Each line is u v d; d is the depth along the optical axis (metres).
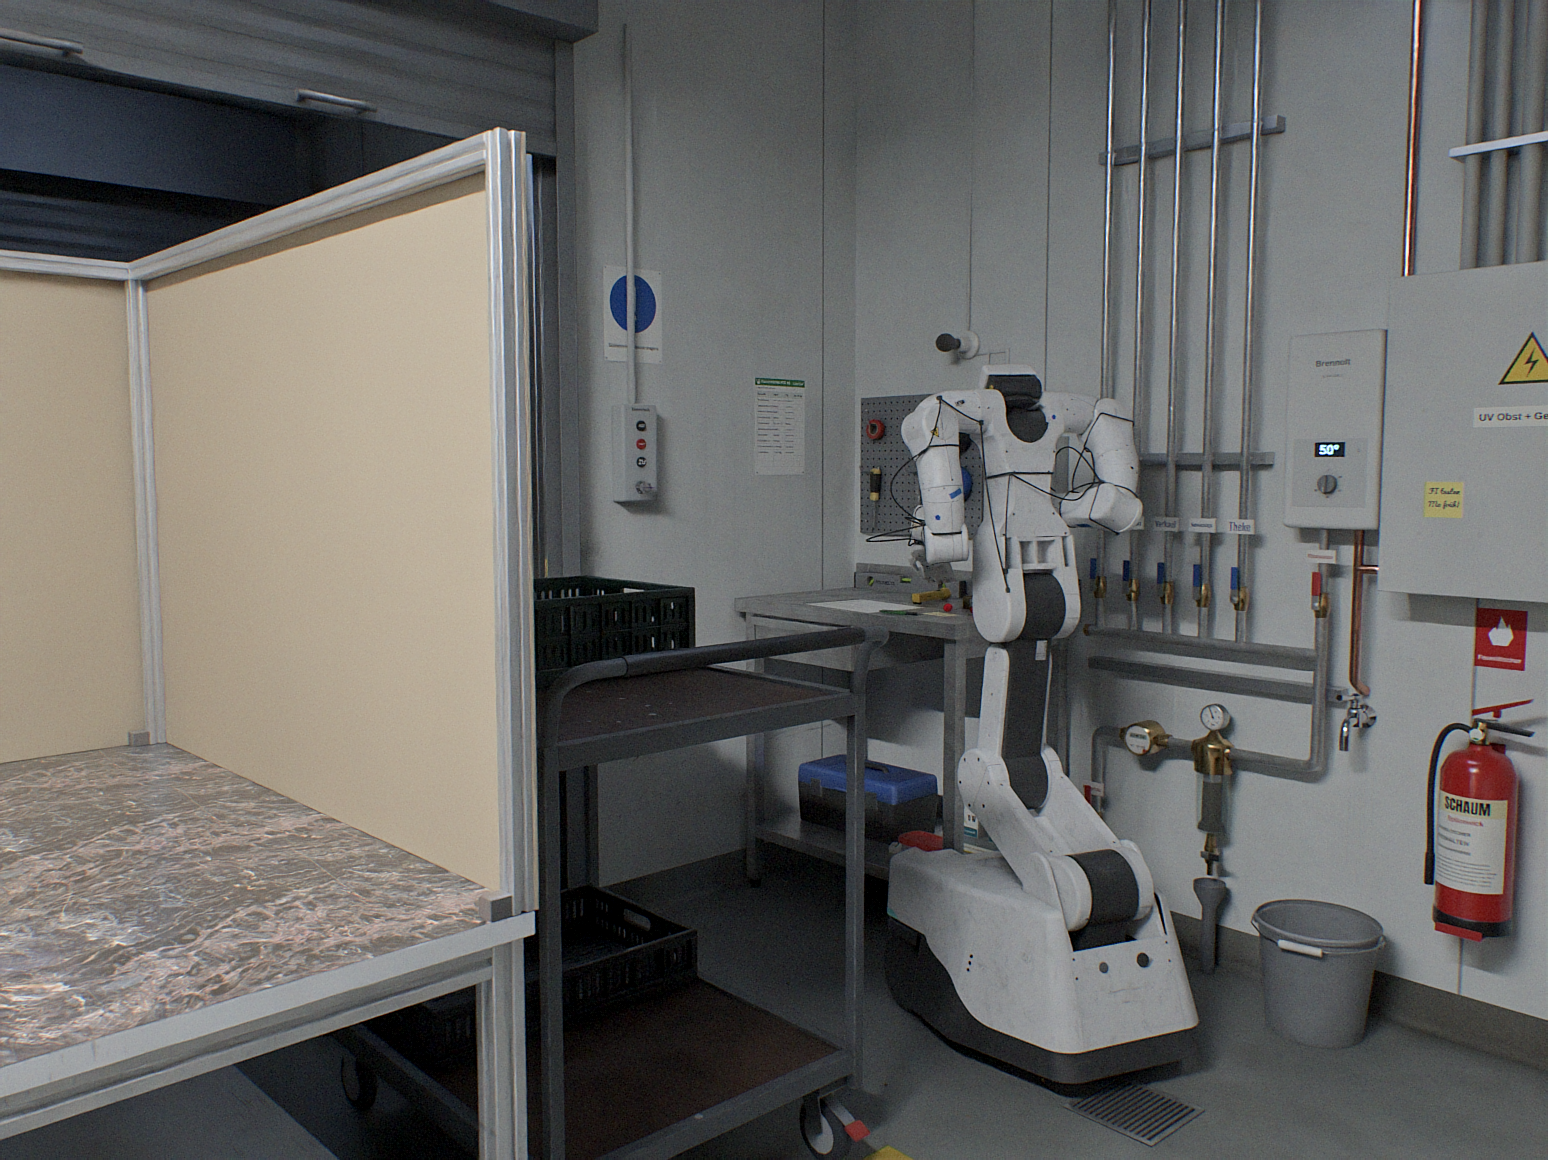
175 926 1.436
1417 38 2.727
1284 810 3.085
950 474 2.711
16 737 2.247
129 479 2.352
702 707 2.150
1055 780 2.893
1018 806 2.777
